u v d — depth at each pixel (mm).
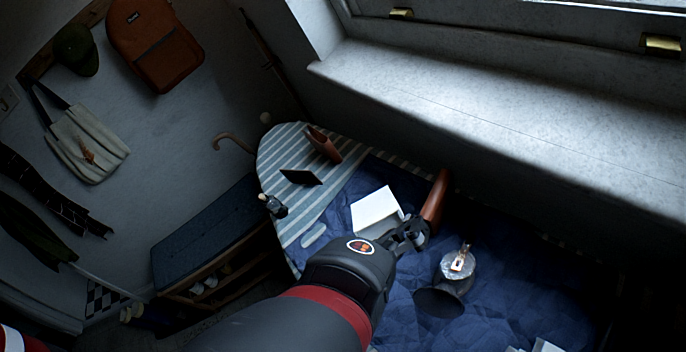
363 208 330
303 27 652
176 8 1108
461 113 332
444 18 414
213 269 922
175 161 1178
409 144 565
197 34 1165
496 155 252
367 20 596
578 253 132
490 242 260
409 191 449
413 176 472
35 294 800
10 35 761
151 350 736
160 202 1157
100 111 995
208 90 1219
